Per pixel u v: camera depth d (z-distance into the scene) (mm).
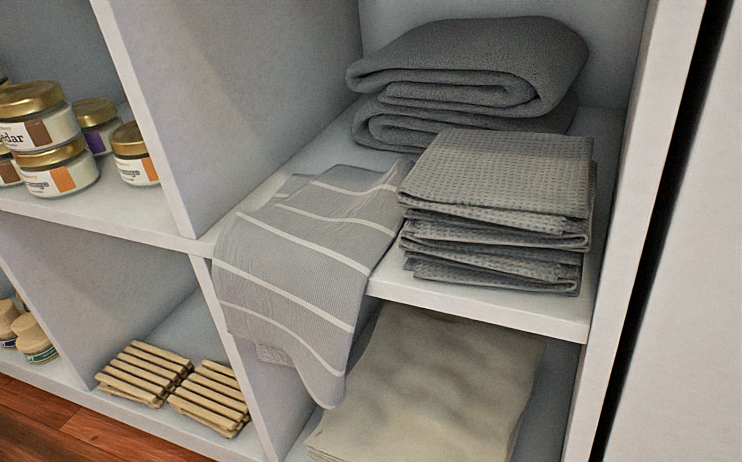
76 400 911
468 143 447
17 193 594
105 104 649
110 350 864
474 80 503
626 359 412
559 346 831
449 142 450
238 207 526
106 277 833
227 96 490
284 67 564
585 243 354
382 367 747
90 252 799
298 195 527
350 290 421
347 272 422
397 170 498
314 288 433
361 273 420
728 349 321
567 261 369
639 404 376
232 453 738
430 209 379
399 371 739
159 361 839
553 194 371
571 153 416
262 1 513
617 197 296
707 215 279
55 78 705
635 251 308
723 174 264
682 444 381
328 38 635
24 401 1097
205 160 478
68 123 552
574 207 355
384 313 840
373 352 768
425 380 717
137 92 405
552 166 403
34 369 893
